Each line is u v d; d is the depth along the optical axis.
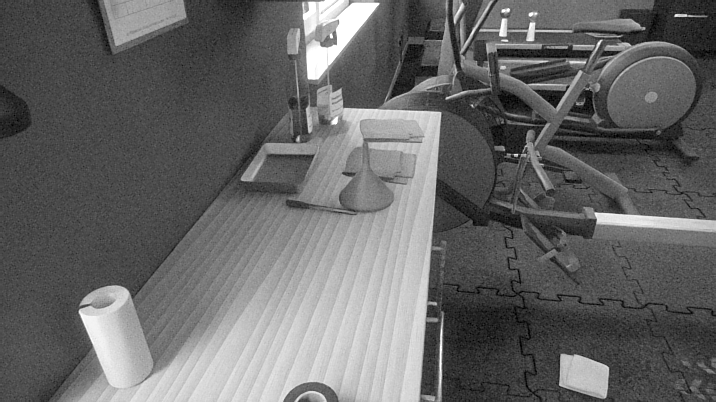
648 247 2.340
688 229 1.819
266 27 1.277
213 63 1.000
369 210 0.977
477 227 2.519
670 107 3.080
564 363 1.738
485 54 2.360
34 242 0.582
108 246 0.715
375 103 3.429
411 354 0.666
